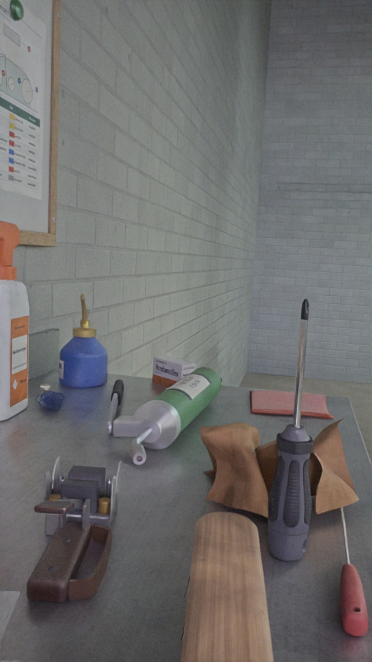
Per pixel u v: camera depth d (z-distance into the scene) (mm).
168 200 1924
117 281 1461
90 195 1235
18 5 840
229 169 3299
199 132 2353
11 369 741
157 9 1622
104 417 783
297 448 414
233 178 3500
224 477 536
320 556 440
